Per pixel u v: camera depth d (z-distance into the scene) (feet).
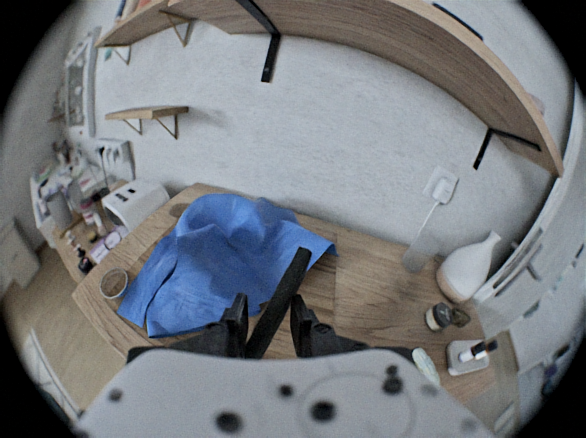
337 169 1.275
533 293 0.745
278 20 0.558
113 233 0.970
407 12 0.231
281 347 0.617
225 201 1.035
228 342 0.223
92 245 0.867
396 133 1.022
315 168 1.306
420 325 0.785
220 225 1.037
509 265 0.760
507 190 0.884
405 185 1.213
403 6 0.211
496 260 1.324
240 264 0.885
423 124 0.925
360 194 1.346
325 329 0.252
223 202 1.031
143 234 0.865
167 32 0.702
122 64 0.835
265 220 1.070
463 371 0.433
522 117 0.257
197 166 1.491
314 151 1.234
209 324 0.233
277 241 1.012
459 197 1.120
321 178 1.342
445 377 0.467
